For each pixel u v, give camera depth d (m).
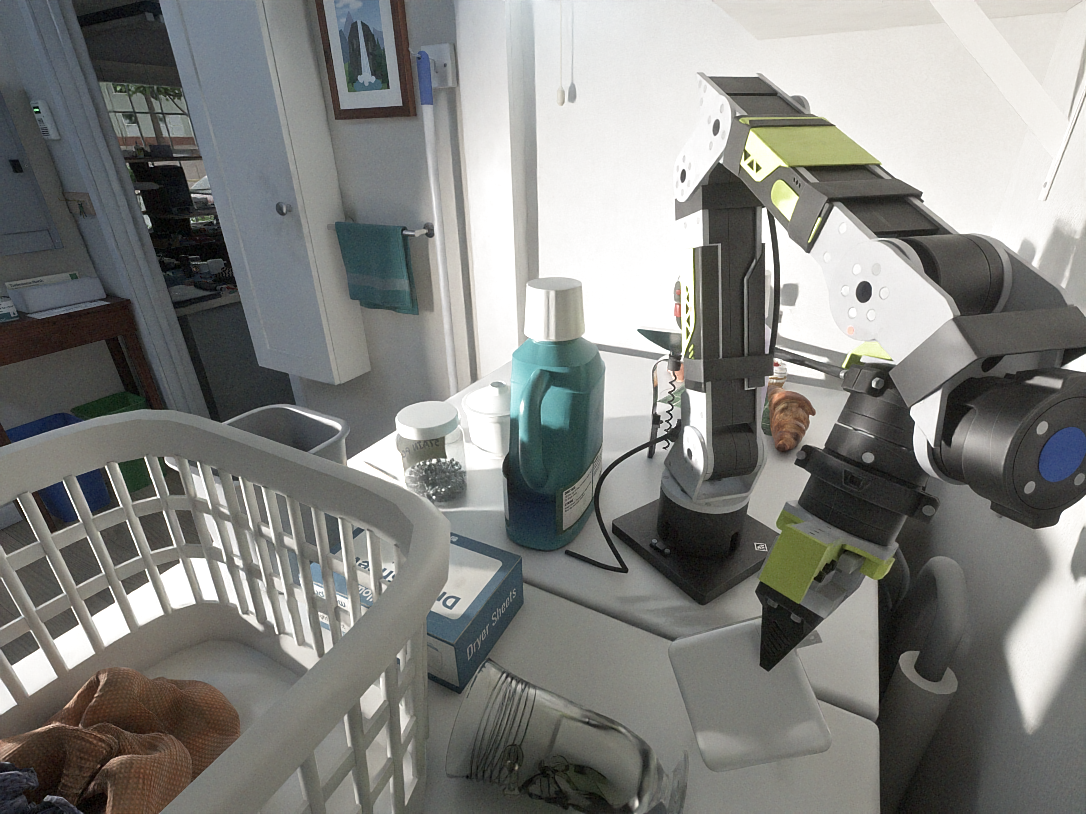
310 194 1.395
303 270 1.461
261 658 0.477
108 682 0.385
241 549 0.431
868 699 0.442
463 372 1.524
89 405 2.368
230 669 0.469
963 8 0.612
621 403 0.950
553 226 1.211
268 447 0.372
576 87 1.068
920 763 0.619
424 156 1.300
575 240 1.199
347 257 1.452
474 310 1.415
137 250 2.198
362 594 0.471
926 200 0.877
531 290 0.540
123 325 2.243
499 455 0.775
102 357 2.414
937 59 0.804
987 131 0.810
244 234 1.532
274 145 1.327
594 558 0.597
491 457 0.788
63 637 0.510
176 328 2.402
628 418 0.898
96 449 0.410
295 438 0.623
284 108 1.289
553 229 1.214
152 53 5.241
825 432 0.845
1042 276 0.268
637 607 0.533
